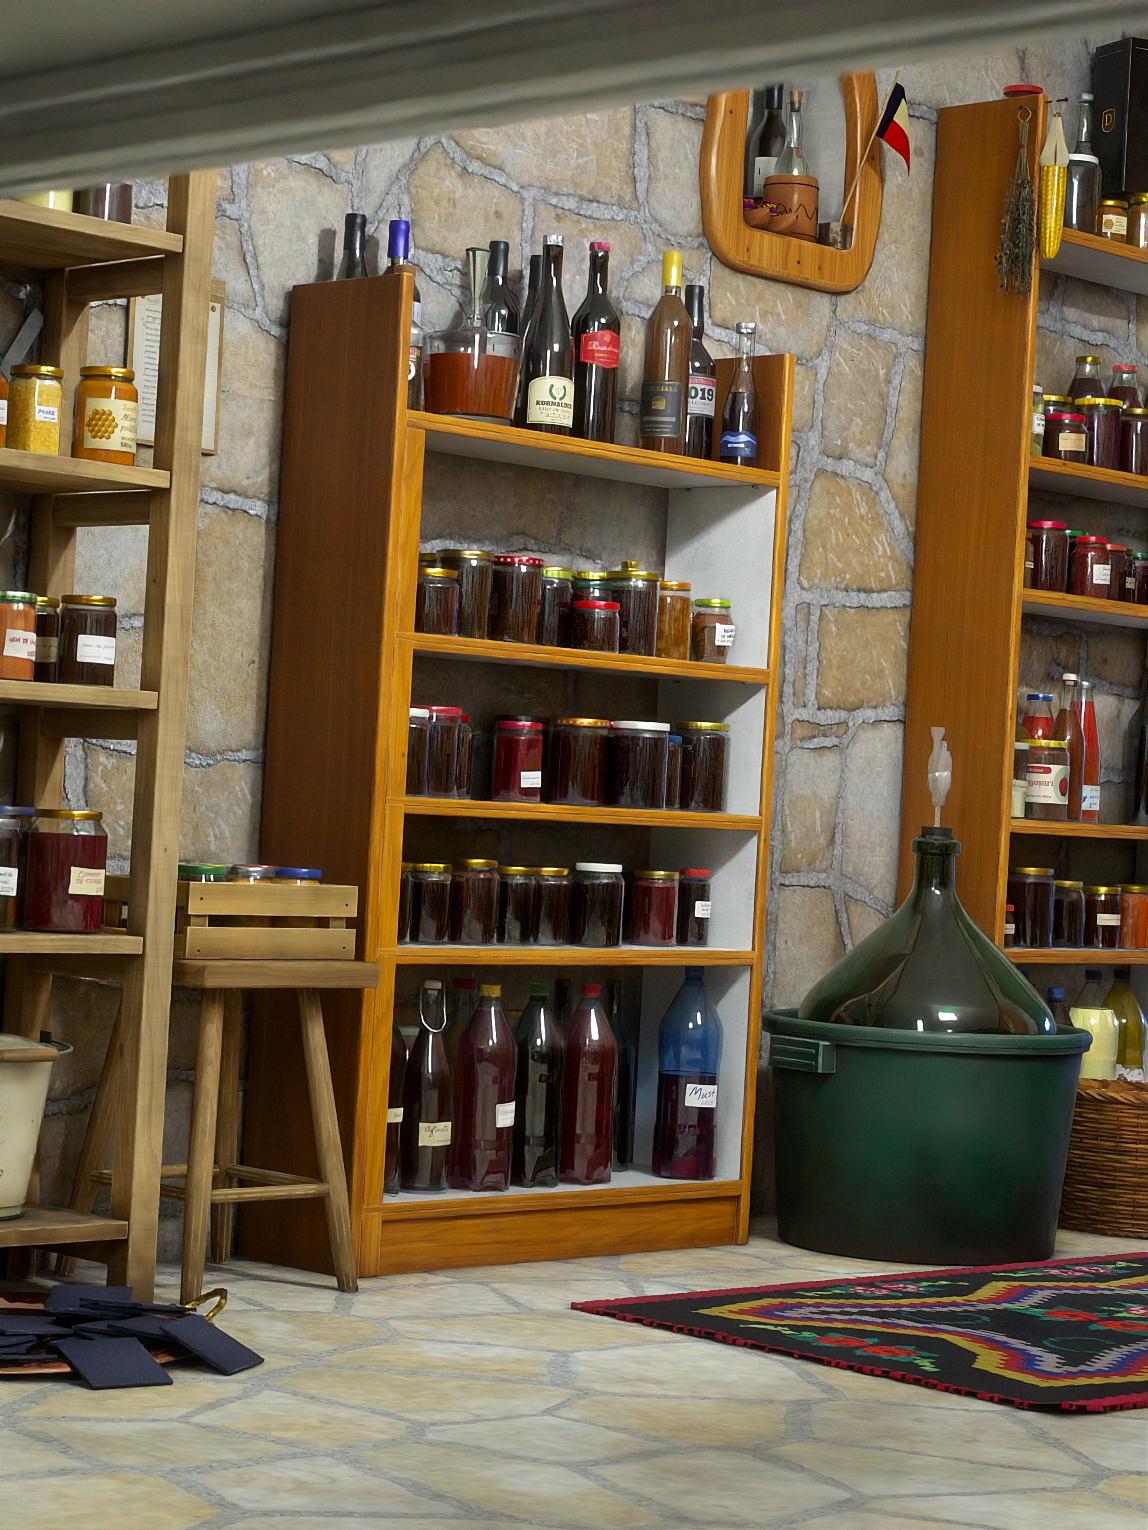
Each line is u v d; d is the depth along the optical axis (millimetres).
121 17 936
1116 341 6092
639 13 843
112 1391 3549
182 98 972
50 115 1017
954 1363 3988
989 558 5555
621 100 869
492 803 4621
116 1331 3756
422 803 4524
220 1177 4507
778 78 833
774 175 5434
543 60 856
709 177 5244
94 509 4237
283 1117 4564
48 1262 4398
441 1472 3219
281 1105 4568
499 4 869
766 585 5055
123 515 4193
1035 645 5939
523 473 4993
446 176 4862
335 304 4571
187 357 4130
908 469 5661
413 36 893
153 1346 3768
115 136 983
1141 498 5987
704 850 5118
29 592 4321
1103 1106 5377
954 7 762
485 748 4958
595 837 5134
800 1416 3626
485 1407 3575
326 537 4560
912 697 5657
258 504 4621
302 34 925
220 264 4560
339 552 4539
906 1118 4907
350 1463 3239
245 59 942
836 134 5532
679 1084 4992
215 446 4549
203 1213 4176
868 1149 4929
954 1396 3803
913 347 5665
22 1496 3007
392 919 4491
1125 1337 4275
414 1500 3084
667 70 830
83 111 1006
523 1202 4688
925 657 5641
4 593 3997
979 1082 4904
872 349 5584
